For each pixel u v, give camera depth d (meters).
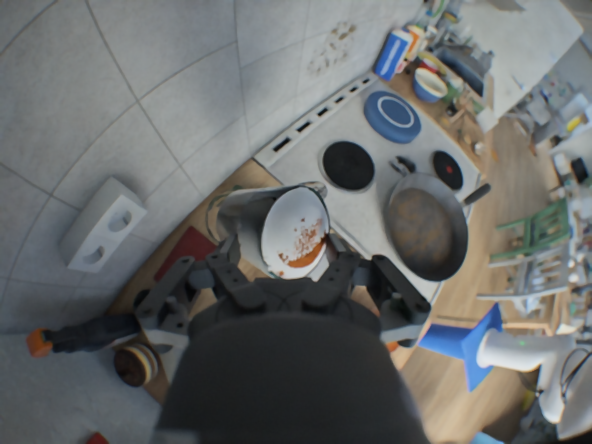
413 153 0.576
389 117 0.557
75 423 0.095
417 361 1.190
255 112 0.380
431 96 0.591
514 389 1.049
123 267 0.337
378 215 0.500
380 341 0.050
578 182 1.900
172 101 0.215
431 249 0.472
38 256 0.136
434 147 0.599
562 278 0.569
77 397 0.141
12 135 0.057
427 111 0.642
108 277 0.306
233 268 0.106
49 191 0.127
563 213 0.732
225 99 0.291
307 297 0.081
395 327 0.080
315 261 0.177
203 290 0.401
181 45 0.163
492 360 0.338
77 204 0.174
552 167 2.483
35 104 0.068
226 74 0.252
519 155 2.147
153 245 0.393
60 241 0.168
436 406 1.059
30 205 0.106
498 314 0.433
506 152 2.064
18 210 0.091
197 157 0.339
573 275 0.679
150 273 0.396
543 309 0.970
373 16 0.374
